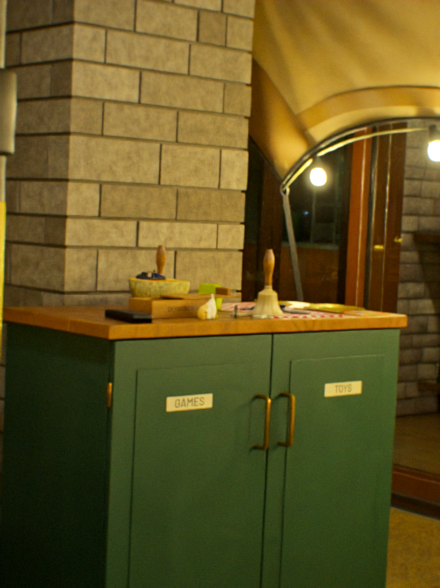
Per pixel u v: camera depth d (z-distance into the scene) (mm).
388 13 3668
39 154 3053
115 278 3078
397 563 4026
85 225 3003
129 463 2589
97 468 2592
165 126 3143
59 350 2698
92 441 2605
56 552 2715
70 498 2671
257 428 2832
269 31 4185
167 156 3157
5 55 3173
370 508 3120
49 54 3016
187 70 3176
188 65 3188
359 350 3046
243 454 2806
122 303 3097
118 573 2594
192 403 2689
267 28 4183
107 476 2564
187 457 2693
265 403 2843
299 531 2951
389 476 3163
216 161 3269
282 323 2853
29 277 3096
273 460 2876
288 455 2905
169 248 3197
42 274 3050
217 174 3275
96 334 2555
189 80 3181
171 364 2644
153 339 2607
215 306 2787
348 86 4068
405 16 3617
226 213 3309
